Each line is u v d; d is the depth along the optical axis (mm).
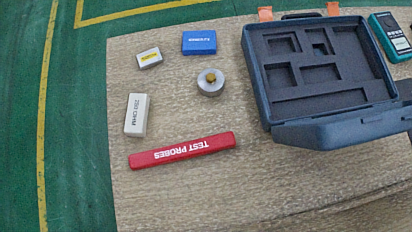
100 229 1317
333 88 645
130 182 619
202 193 610
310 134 359
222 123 665
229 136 625
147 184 617
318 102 646
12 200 1356
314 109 640
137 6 1806
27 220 1319
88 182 1403
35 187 1388
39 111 1550
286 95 640
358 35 725
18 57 1699
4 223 1305
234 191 610
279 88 678
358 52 711
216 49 736
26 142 1481
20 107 1563
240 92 692
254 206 598
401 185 568
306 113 624
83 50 1693
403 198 535
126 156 640
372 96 637
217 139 623
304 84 669
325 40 710
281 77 688
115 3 1825
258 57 675
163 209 598
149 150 618
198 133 658
